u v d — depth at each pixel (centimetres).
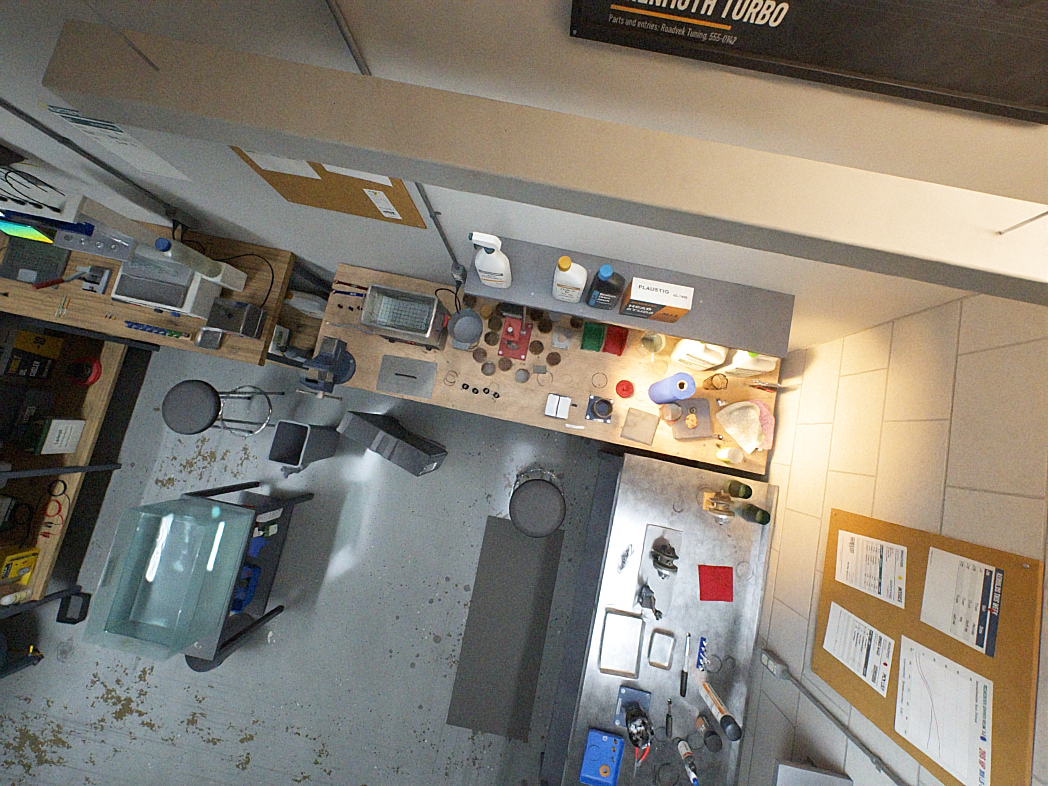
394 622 250.4
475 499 259.1
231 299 181.8
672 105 67.0
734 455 163.1
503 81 69.3
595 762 157.0
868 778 104.1
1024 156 62.7
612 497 239.5
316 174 110.8
